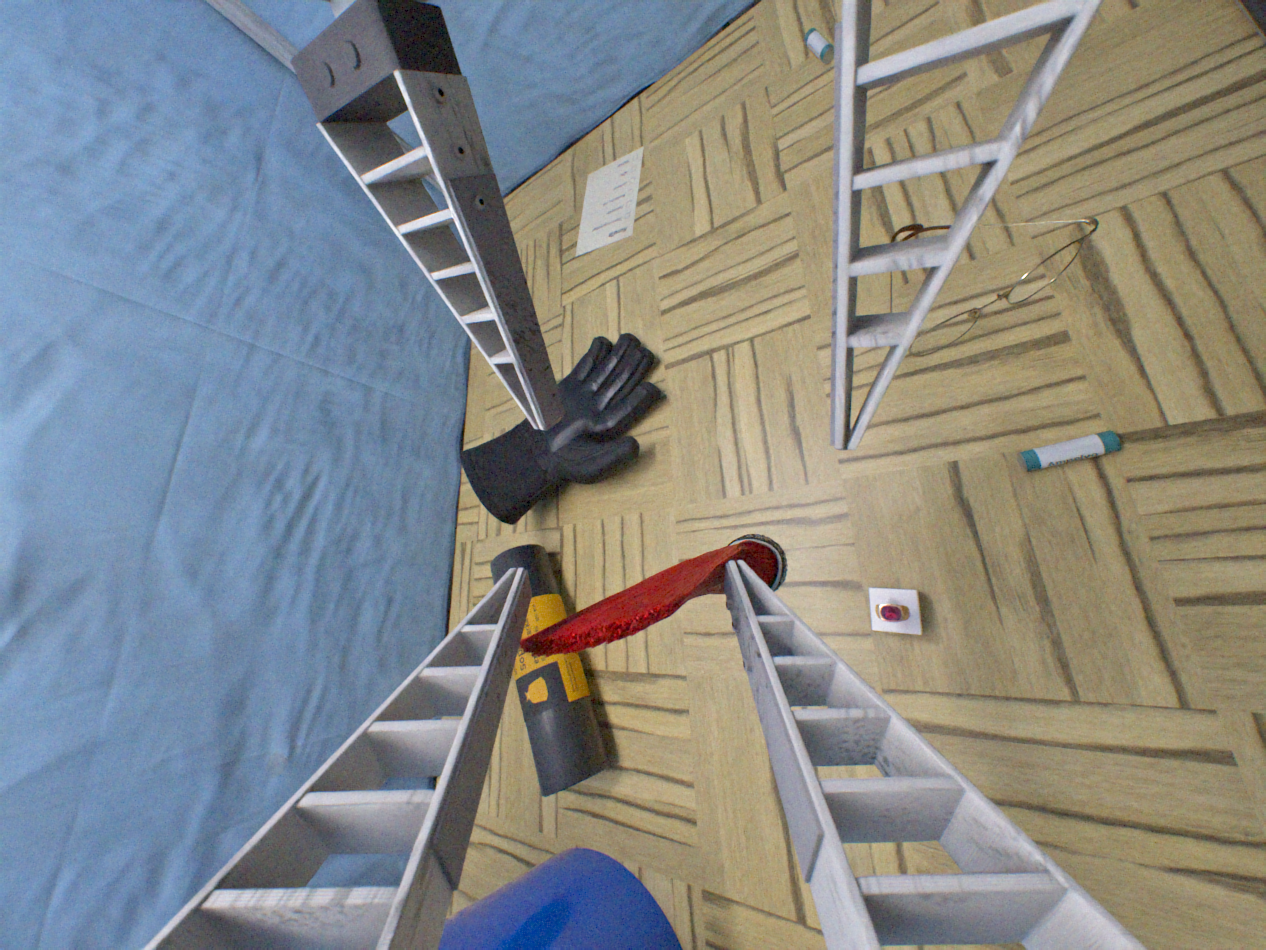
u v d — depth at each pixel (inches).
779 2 21.43
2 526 13.47
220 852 16.02
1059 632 11.19
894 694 12.80
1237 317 10.69
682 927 14.58
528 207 30.21
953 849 2.95
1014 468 12.43
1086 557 11.22
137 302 16.95
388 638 22.38
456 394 28.60
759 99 20.76
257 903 2.41
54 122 16.06
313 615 19.92
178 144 18.92
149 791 14.82
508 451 21.04
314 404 21.70
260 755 17.30
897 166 2.49
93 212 16.47
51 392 14.75
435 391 27.28
